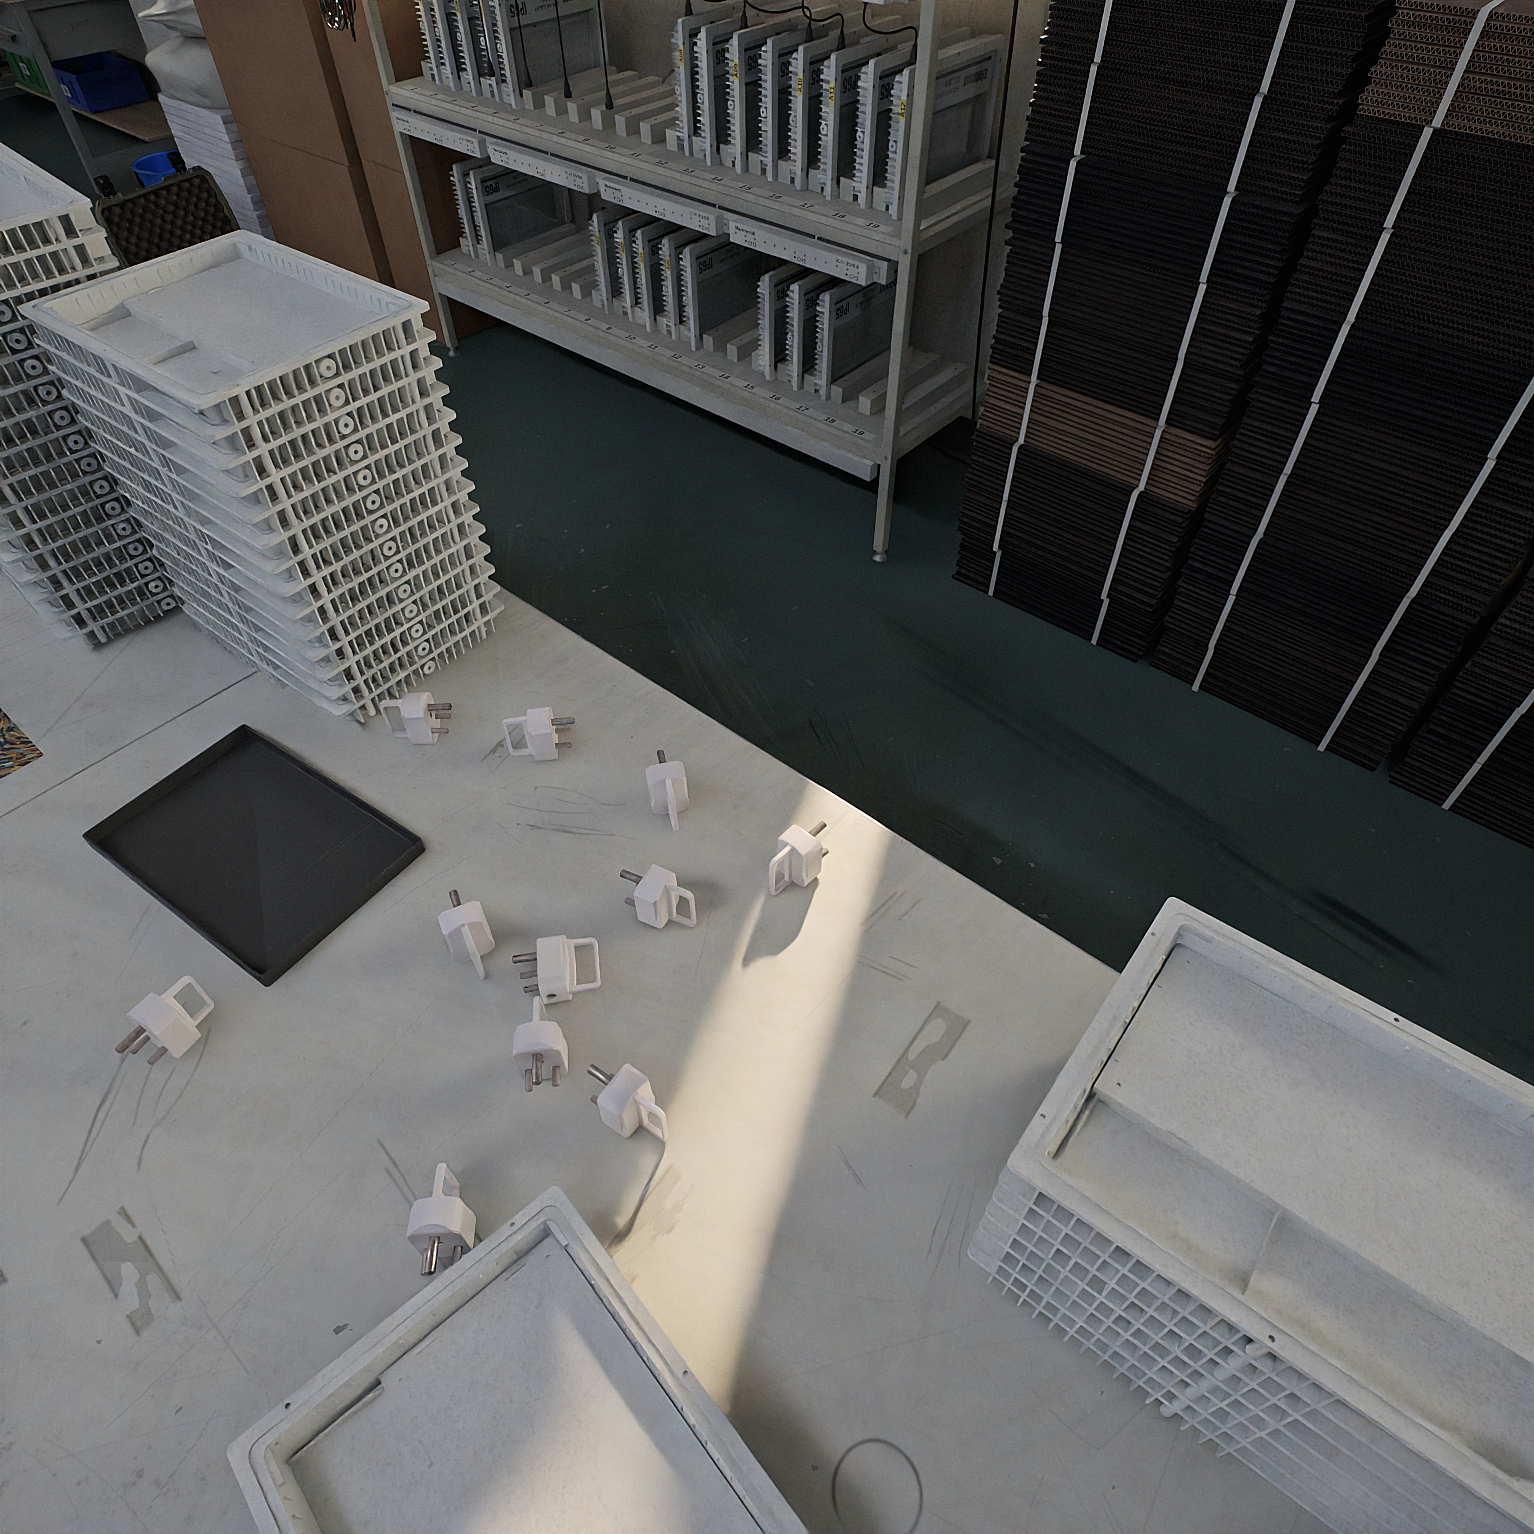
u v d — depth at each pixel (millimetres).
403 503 1196
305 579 1129
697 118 2385
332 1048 995
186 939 1082
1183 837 2074
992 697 2359
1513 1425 611
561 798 1213
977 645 2484
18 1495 753
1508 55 1411
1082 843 2065
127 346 1111
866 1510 743
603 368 3481
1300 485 1935
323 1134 936
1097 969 1048
